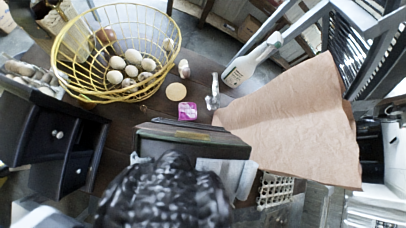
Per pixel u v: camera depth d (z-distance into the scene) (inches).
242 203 14.42
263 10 40.97
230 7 55.62
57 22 4.50
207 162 2.53
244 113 8.96
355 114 13.92
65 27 4.51
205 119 15.20
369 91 8.46
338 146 2.36
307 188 36.13
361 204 31.09
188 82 15.44
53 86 6.61
